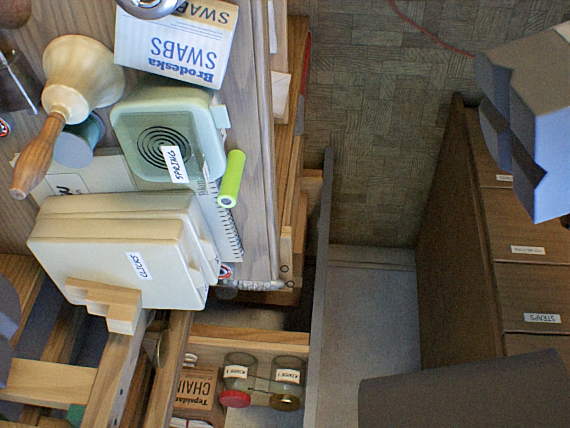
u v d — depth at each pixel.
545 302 0.876
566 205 0.065
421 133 1.388
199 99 0.443
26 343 1.243
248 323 1.598
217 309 1.630
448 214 1.273
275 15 0.769
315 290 1.164
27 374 0.687
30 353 1.263
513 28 1.133
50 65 0.477
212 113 0.450
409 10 1.132
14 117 0.556
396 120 1.365
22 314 0.699
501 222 0.990
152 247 0.559
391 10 1.137
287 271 1.078
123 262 0.586
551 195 0.063
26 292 0.716
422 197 1.568
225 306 1.637
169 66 0.441
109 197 0.606
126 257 0.578
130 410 1.076
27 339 1.248
